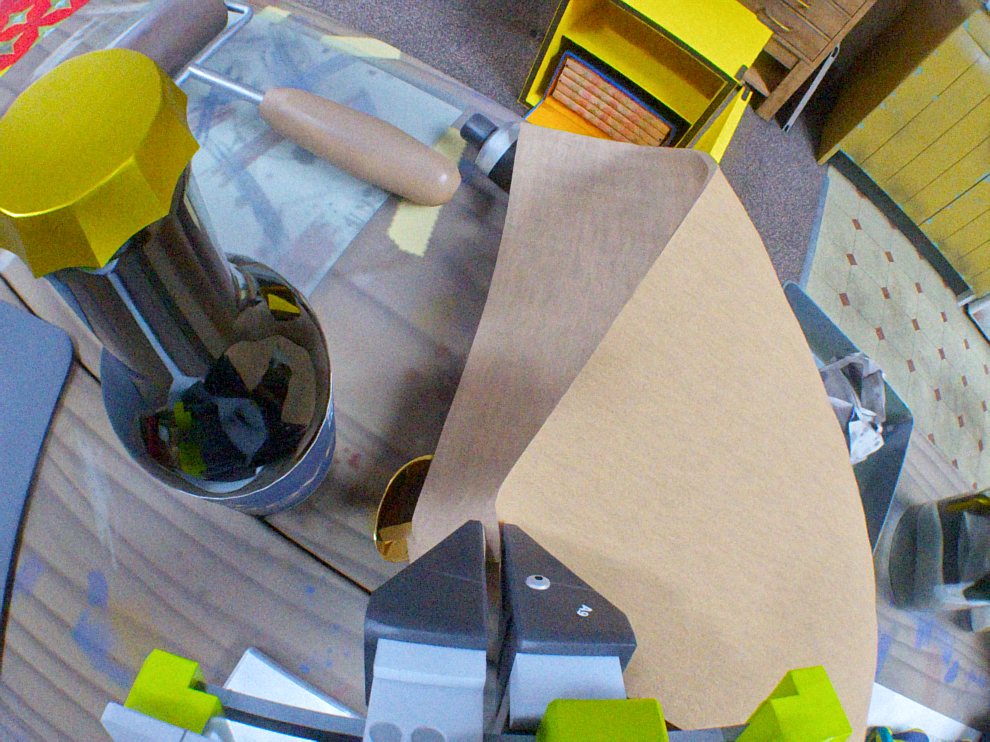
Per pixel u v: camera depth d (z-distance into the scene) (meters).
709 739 0.098
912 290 1.492
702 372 0.176
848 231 1.475
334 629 0.208
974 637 0.281
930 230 1.429
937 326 1.482
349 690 0.201
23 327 0.205
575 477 0.177
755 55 0.976
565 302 0.262
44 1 1.102
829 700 0.098
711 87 1.175
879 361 1.341
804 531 0.164
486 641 0.111
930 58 1.009
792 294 0.290
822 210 1.467
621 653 0.113
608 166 0.257
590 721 0.090
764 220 1.379
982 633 0.285
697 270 0.181
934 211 1.367
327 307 0.250
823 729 0.090
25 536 0.181
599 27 1.150
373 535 0.224
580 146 0.257
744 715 0.144
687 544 0.166
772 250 1.351
